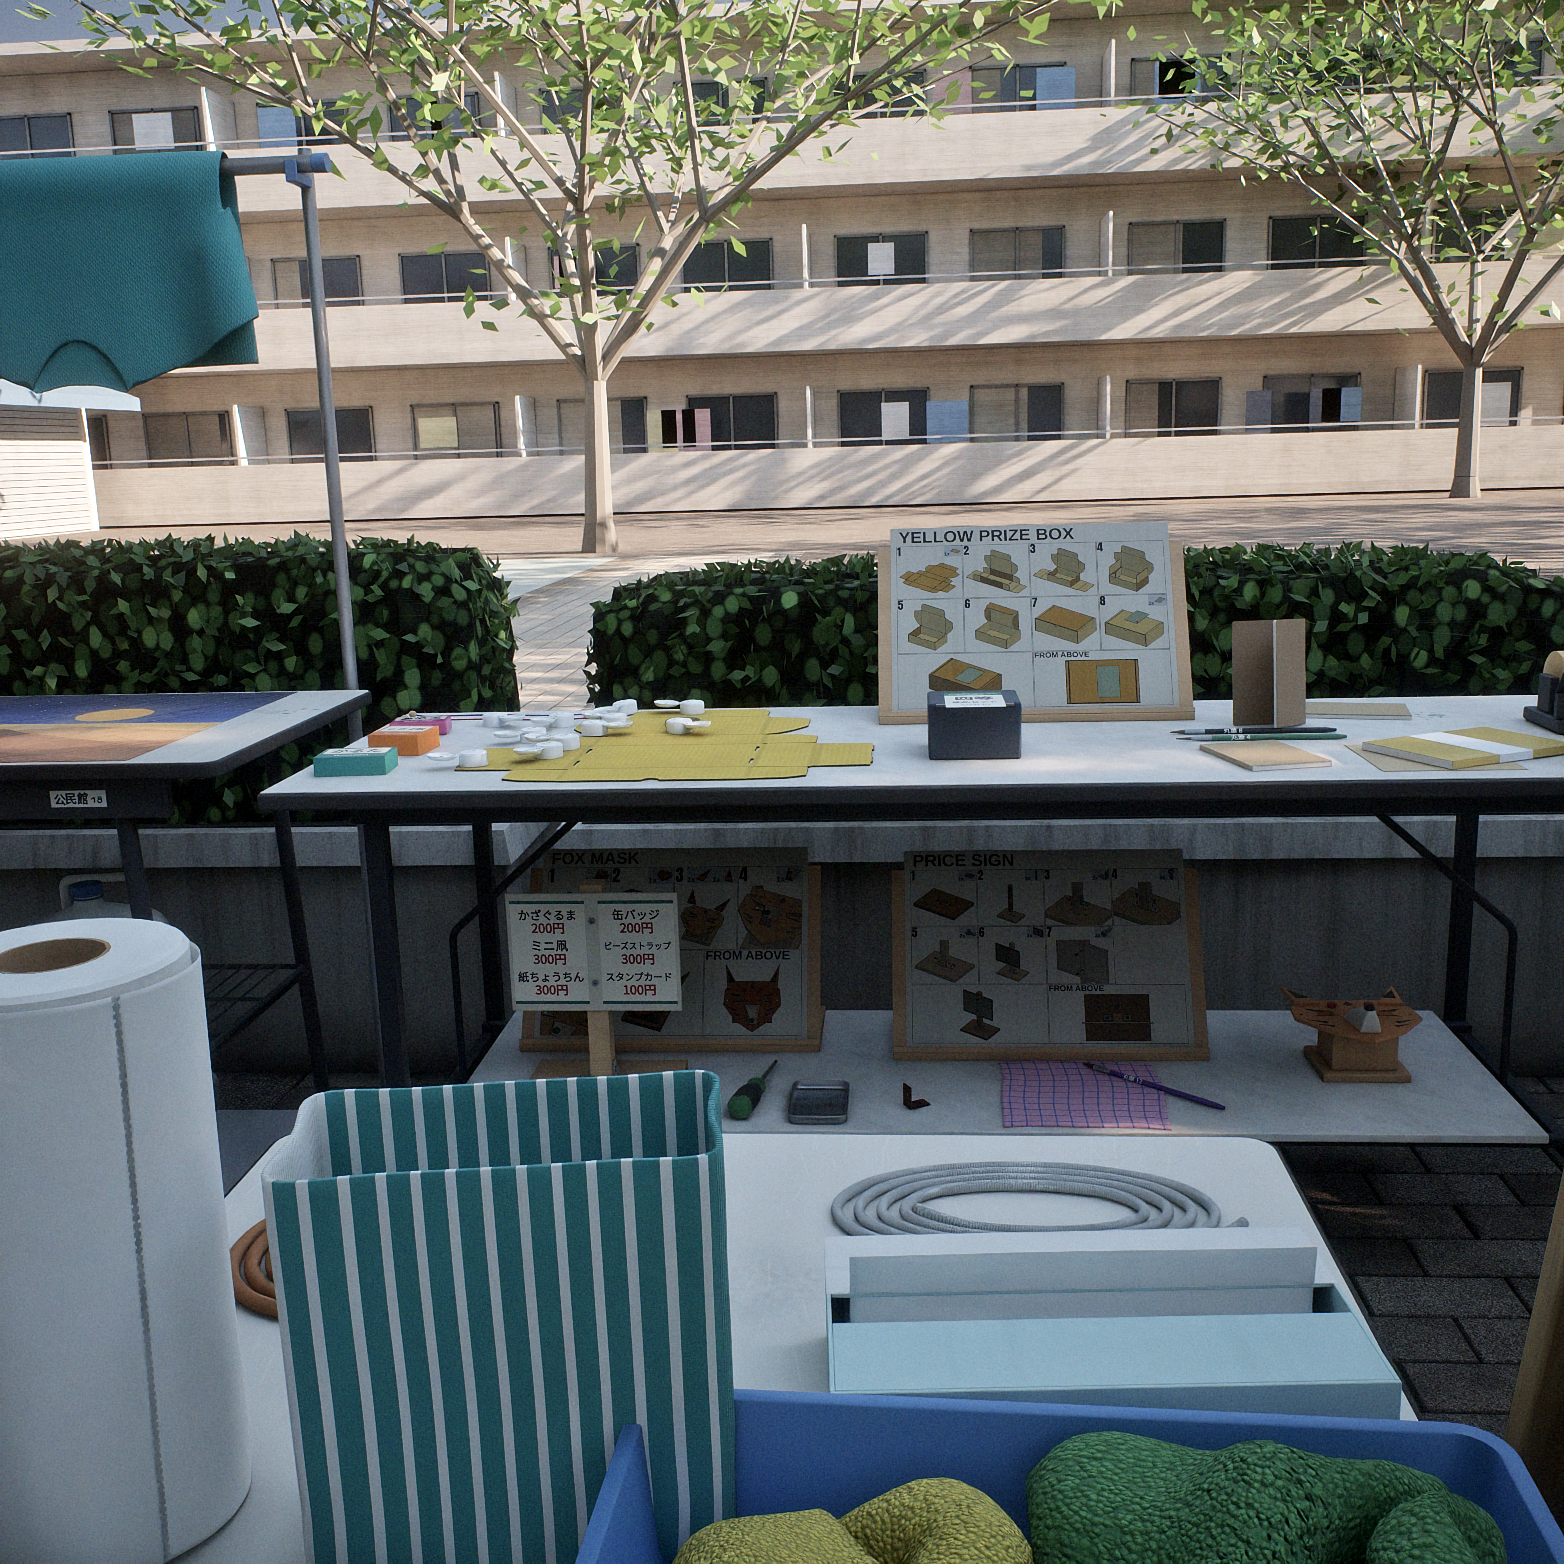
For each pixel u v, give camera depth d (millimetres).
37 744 2094
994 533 2355
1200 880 2645
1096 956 2298
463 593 2752
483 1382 544
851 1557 476
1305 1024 2178
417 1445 547
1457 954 2390
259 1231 812
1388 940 2640
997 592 2328
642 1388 548
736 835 2689
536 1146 604
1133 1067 2215
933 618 2325
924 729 2233
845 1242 695
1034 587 2325
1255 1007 2684
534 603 12008
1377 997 2663
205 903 2801
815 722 2318
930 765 1979
